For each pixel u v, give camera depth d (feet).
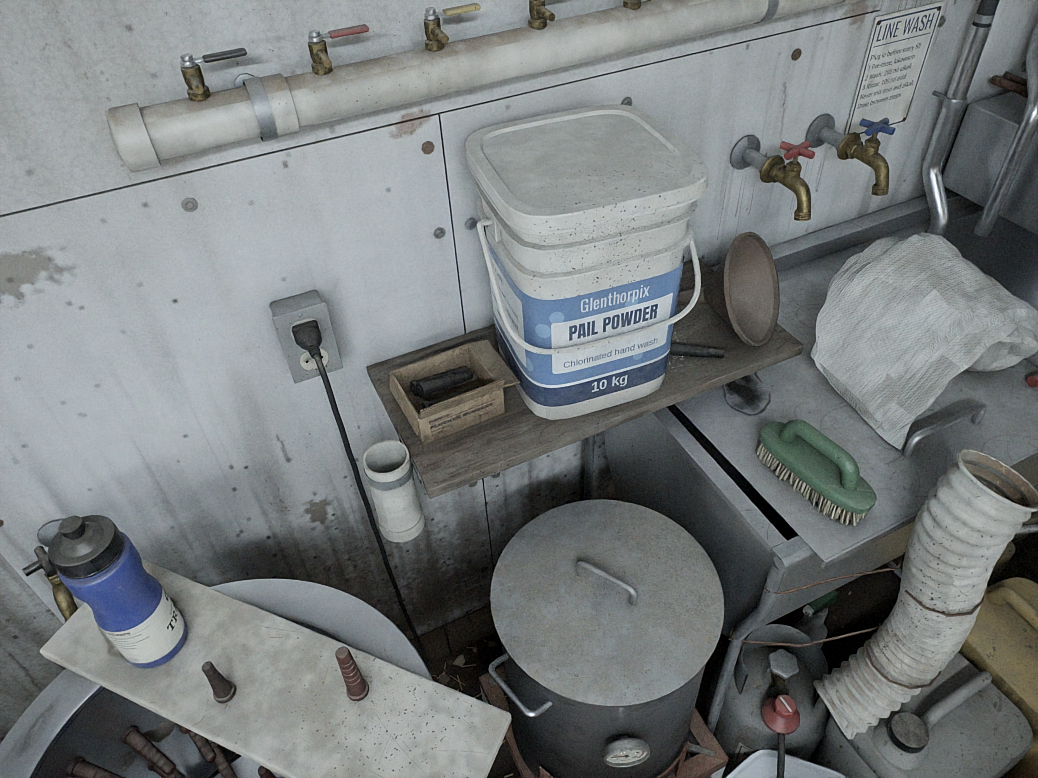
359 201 3.320
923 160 4.874
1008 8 4.359
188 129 2.518
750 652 4.979
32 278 2.919
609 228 2.881
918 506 3.350
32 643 4.103
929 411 3.769
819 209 4.720
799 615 6.064
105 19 2.516
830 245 4.773
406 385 3.691
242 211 3.119
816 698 4.745
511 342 3.506
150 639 2.779
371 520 3.975
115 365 3.291
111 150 2.765
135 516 3.846
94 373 3.271
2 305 2.932
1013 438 3.616
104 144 2.743
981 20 4.078
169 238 3.055
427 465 3.377
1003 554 5.733
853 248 4.858
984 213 4.586
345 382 3.909
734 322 3.638
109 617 2.650
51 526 3.635
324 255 3.407
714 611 3.495
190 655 2.928
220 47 2.715
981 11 4.063
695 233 4.368
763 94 3.954
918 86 4.430
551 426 3.521
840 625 5.986
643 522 3.874
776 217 4.590
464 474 3.329
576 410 3.529
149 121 2.474
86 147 2.724
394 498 3.402
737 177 4.241
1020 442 3.596
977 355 3.485
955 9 4.182
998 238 5.432
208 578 4.352
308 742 2.666
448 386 3.662
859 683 3.821
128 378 3.356
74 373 3.231
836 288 3.803
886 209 4.970
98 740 3.242
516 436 3.484
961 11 4.211
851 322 3.749
